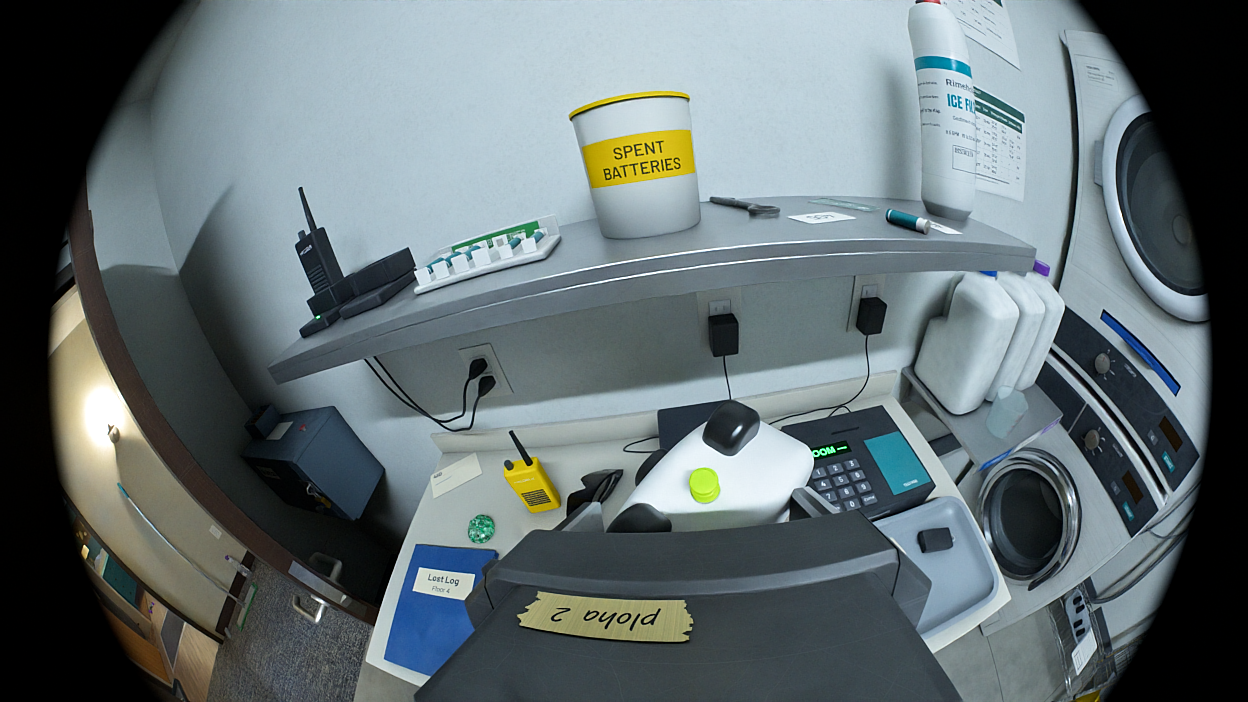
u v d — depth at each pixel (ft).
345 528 3.468
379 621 1.158
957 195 0.752
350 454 2.190
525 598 0.184
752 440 0.483
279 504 2.429
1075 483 0.936
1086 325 0.883
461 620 1.188
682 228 0.892
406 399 2.040
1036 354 1.093
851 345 1.767
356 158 1.090
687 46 0.915
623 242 0.887
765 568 0.181
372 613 1.340
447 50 0.851
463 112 1.055
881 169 1.147
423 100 0.986
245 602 2.711
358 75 0.813
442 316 0.808
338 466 2.022
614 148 0.740
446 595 1.304
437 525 1.743
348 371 1.897
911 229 0.719
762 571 0.178
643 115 0.677
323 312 1.138
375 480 2.424
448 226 1.374
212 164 0.720
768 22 0.797
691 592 0.178
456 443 2.216
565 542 0.253
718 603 0.165
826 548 0.184
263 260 1.311
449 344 1.775
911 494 1.161
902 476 1.253
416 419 2.157
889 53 0.752
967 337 1.204
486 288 0.787
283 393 2.063
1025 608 1.069
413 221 1.340
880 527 1.194
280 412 2.233
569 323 1.706
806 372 1.889
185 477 0.447
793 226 0.805
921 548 1.051
